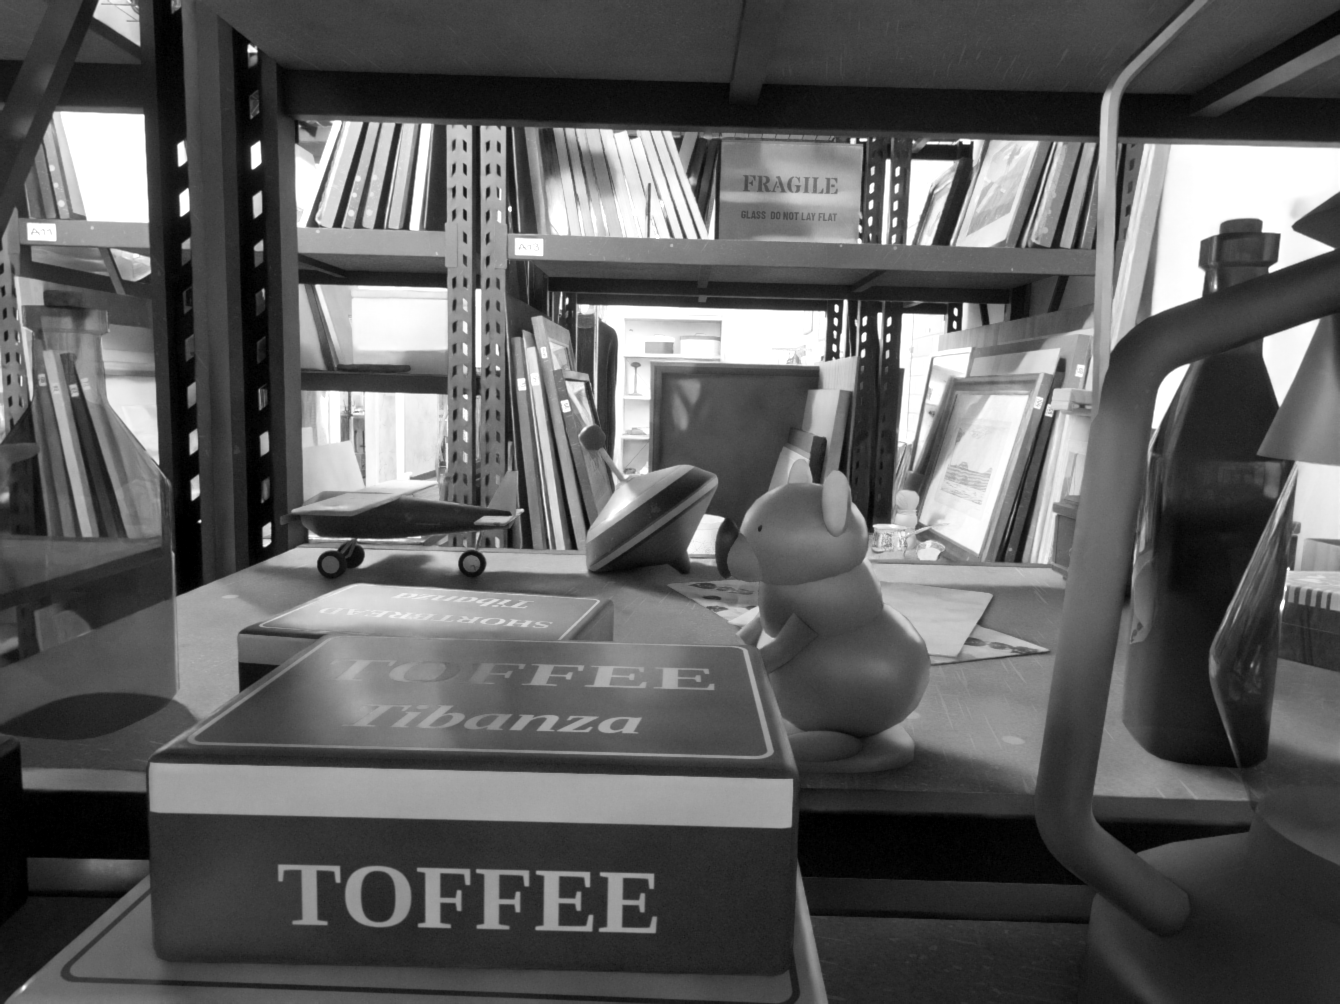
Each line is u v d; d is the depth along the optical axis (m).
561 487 2.192
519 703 0.206
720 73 0.868
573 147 2.313
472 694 0.211
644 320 8.224
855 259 2.024
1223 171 1.808
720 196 2.760
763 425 3.580
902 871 0.385
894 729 0.456
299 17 0.765
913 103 0.898
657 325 8.382
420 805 0.174
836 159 2.752
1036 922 0.307
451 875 0.176
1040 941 0.296
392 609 0.466
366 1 0.729
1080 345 2.025
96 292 2.278
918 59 0.819
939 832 0.383
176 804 0.174
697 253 2.023
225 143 0.888
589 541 0.841
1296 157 1.594
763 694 0.217
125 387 2.204
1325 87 0.866
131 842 0.384
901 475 3.877
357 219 2.034
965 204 2.511
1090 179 2.053
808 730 0.437
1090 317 2.119
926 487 2.690
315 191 2.026
